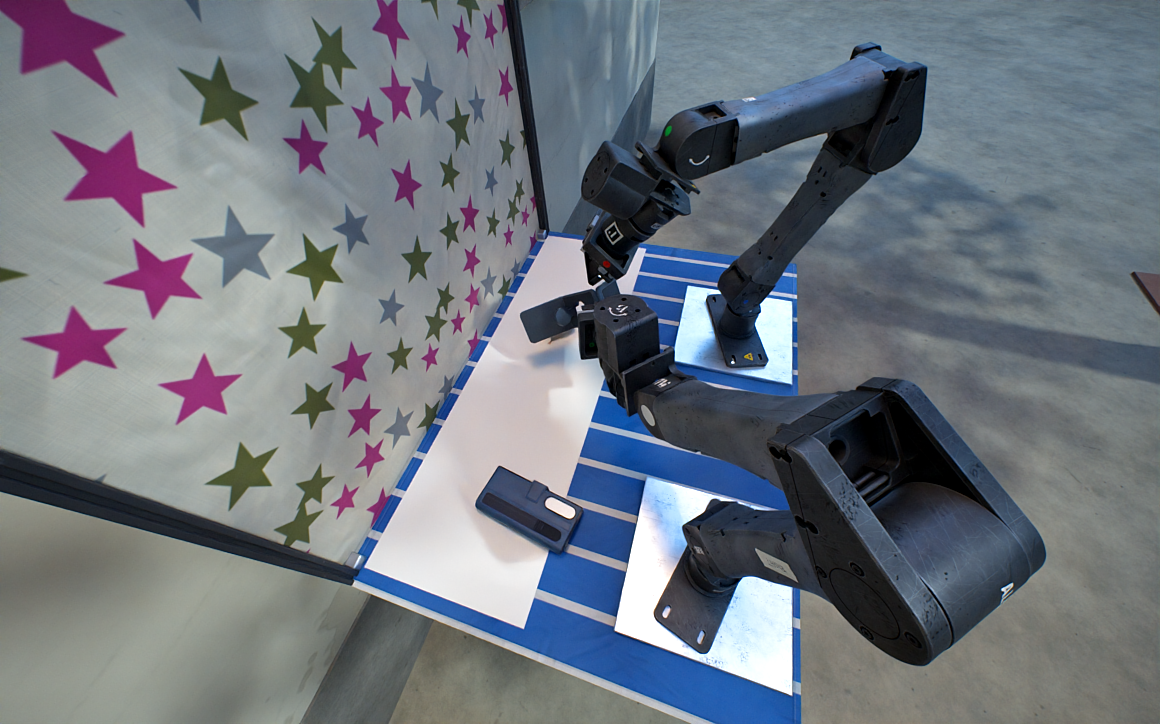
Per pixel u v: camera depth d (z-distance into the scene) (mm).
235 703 655
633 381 445
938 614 180
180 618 544
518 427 703
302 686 795
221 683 624
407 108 512
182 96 298
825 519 206
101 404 290
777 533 300
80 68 249
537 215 990
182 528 346
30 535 392
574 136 1621
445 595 556
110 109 264
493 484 624
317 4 378
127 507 306
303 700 806
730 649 492
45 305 255
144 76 277
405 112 510
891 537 201
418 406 672
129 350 299
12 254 239
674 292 876
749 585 530
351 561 576
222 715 637
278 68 357
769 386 719
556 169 1510
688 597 519
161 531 327
